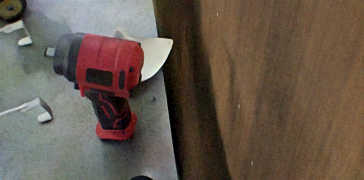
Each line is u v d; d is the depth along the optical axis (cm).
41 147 110.8
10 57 123.3
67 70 97.4
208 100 128.3
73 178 107.3
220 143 118.6
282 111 73.6
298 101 65.1
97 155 110.4
